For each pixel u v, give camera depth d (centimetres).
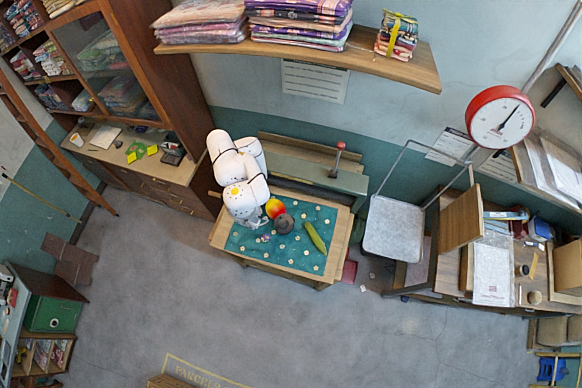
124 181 192.6
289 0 44.7
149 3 61.3
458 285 96.5
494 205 115.3
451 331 152.5
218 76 106.7
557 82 44.1
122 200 221.5
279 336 162.4
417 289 116.7
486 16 43.3
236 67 98.9
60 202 172.2
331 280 101.1
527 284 90.4
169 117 99.6
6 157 106.2
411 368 142.7
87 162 177.0
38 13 47.1
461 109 77.8
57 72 87.8
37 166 139.0
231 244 110.1
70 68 76.7
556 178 55.2
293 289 179.2
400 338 155.5
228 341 160.8
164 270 187.5
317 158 133.7
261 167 86.6
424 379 136.7
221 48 58.6
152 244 198.6
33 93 113.4
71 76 85.4
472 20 47.0
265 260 106.2
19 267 124.1
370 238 114.4
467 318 155.5
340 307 170.9
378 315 165.8
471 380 128.4
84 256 172.3
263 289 179.8
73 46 72.5
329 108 106.0
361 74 83.8
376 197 125.4
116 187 229.6
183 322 167.2
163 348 156.2
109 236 202.6
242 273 186.1
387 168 130.5
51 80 91.8
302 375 147.5
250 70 98.7
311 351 156.1
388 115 97.2
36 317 113.4
